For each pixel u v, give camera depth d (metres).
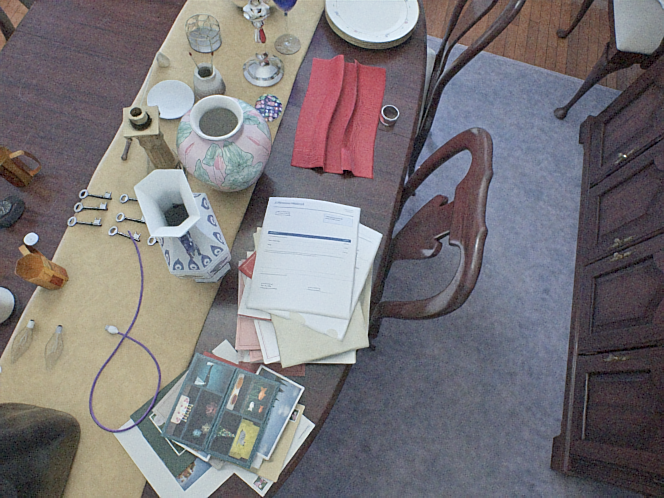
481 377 1.684
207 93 1.058
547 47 2.263
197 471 0.829
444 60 1.327
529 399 1.674
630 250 1.488
